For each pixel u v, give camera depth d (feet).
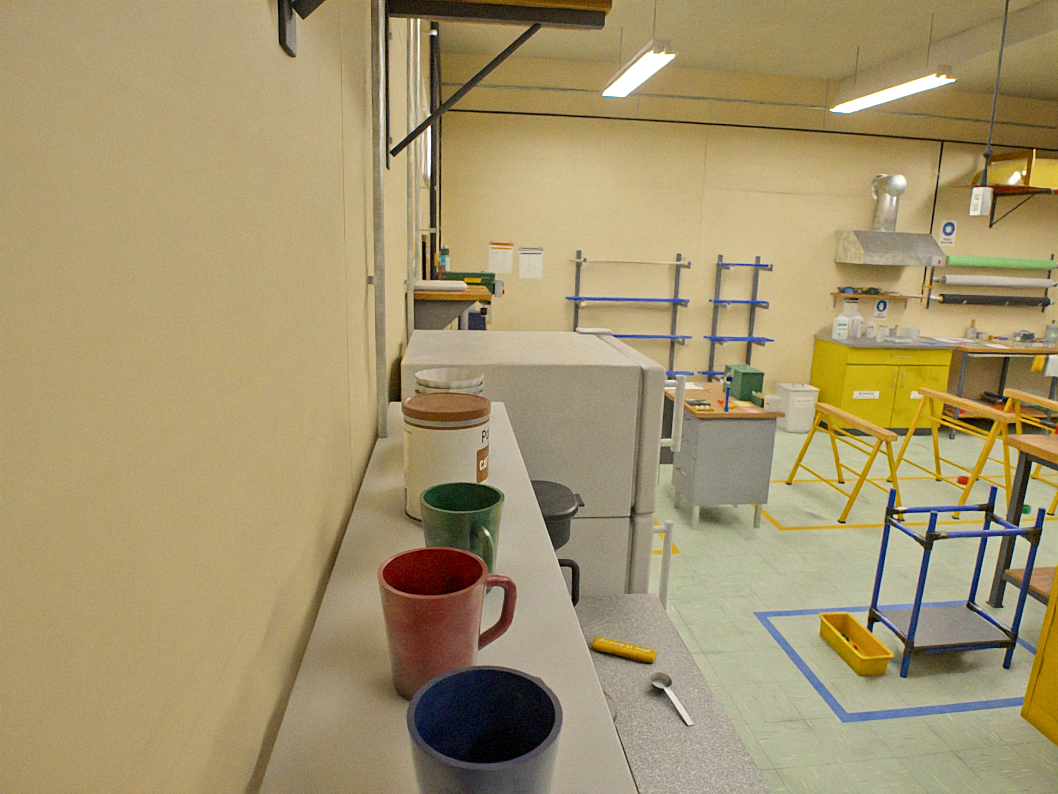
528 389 4.993
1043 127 21.287
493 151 19.732
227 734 1.289
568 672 1.773
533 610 2.073
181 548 1.078
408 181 6.469
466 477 2.620
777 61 18.648
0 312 0.626
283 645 1.755
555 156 19.956
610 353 5.519
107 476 0.838
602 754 1.483
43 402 0.699
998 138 21.307
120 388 0.873
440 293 6.924
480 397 2.791
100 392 0.820
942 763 7.461
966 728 8.032
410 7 4.489
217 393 1.256
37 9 0.669
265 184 1.578
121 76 0.859
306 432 2.067
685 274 21.189
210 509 1.216
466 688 1.270
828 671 9.175
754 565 12.281
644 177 20.377
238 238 1.377
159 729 0.978
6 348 0.636
